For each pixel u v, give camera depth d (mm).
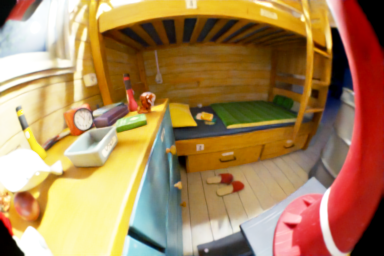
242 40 1093
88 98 532
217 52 1385
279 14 473
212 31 836
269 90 1631
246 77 1550
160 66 1423
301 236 72
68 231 60
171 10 480
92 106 565
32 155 117
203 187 888
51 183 115
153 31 766
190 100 1655
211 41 1223
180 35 906
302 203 133
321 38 503
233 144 899
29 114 187
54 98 308
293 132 865
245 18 512
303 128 908
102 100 663
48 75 253
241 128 925
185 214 687
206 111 1393
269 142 932
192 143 863
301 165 873
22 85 143
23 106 158
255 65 1475
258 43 1189
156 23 602
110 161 183
